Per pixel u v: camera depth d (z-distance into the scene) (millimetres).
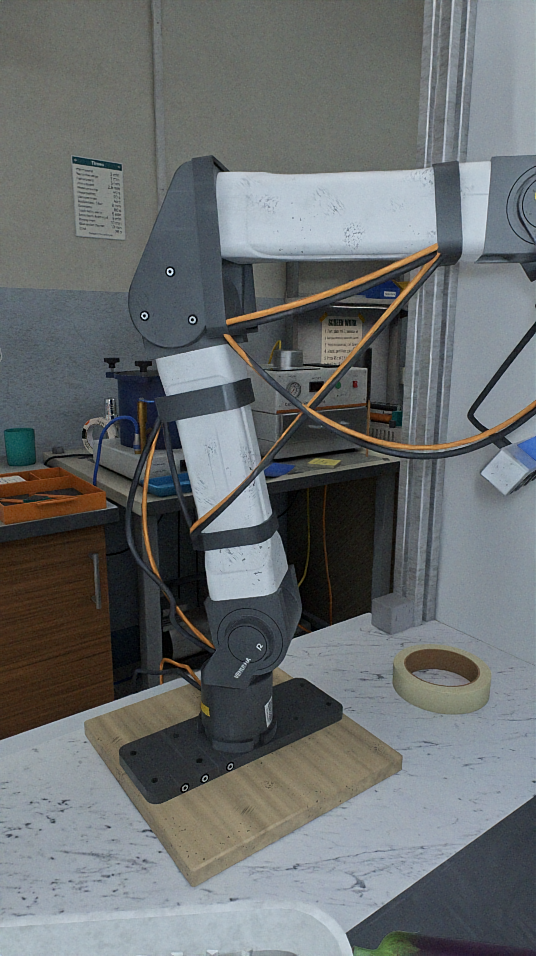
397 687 663
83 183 1822
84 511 1283
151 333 454
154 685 1514
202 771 508
